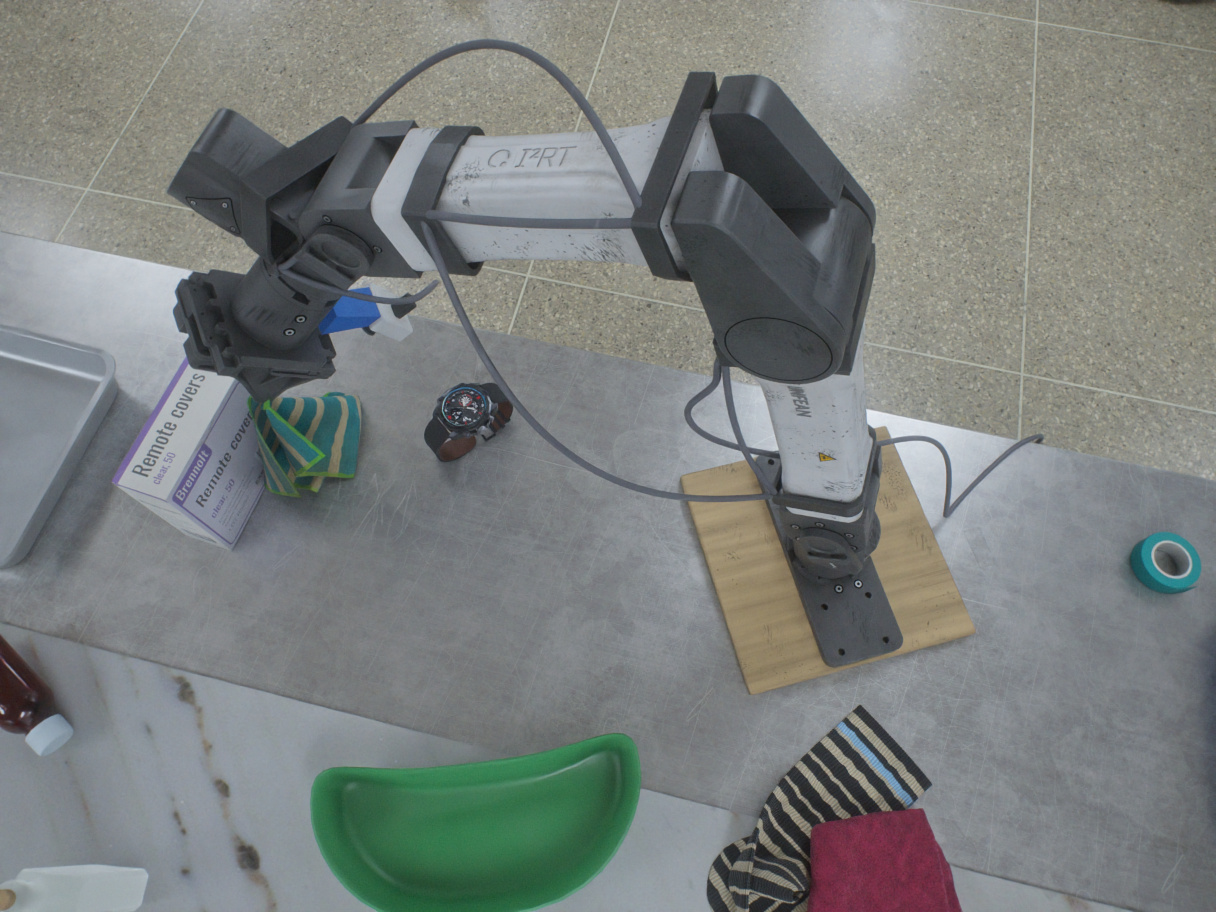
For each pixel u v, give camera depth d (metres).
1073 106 2.157
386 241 0.470
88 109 2.167
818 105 2.160
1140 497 0.791
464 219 0.412
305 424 0.750
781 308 0.391
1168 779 0.693
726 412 0.829
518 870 0.662
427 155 0.446
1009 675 0.727
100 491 0.798
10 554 0.733
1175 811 0.683
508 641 0.740
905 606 0.740
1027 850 0.672
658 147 0.392
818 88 2.184
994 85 2.187
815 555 0.664
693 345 1.878
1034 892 0.657
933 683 0.724
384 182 0.455
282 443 0.721
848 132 2.124
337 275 0.498
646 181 0.370
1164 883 0.662
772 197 0.420
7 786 0.691
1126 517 0.784
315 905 0.656
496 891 0.654
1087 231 1.999
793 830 0.673
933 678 0.726
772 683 0.715
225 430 0.705
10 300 0.885
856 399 0.504
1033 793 0.689
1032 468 0.804
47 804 0.685
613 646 0.738
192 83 2.201
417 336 0.865
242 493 0.760
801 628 0.733
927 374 1.847
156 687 0.722
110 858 0.669
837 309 0.405
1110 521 0.782
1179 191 2.047
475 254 0.468
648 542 0.776
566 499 0.793
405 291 1.938
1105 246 1.982
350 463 0.800
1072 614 0.748
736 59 2.226
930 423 0.823
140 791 0.689
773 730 0.710
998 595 0.755
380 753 0.700
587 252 0.436
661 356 1.867
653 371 0.847
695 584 0.760
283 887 0.661
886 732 0.706
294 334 0.583
